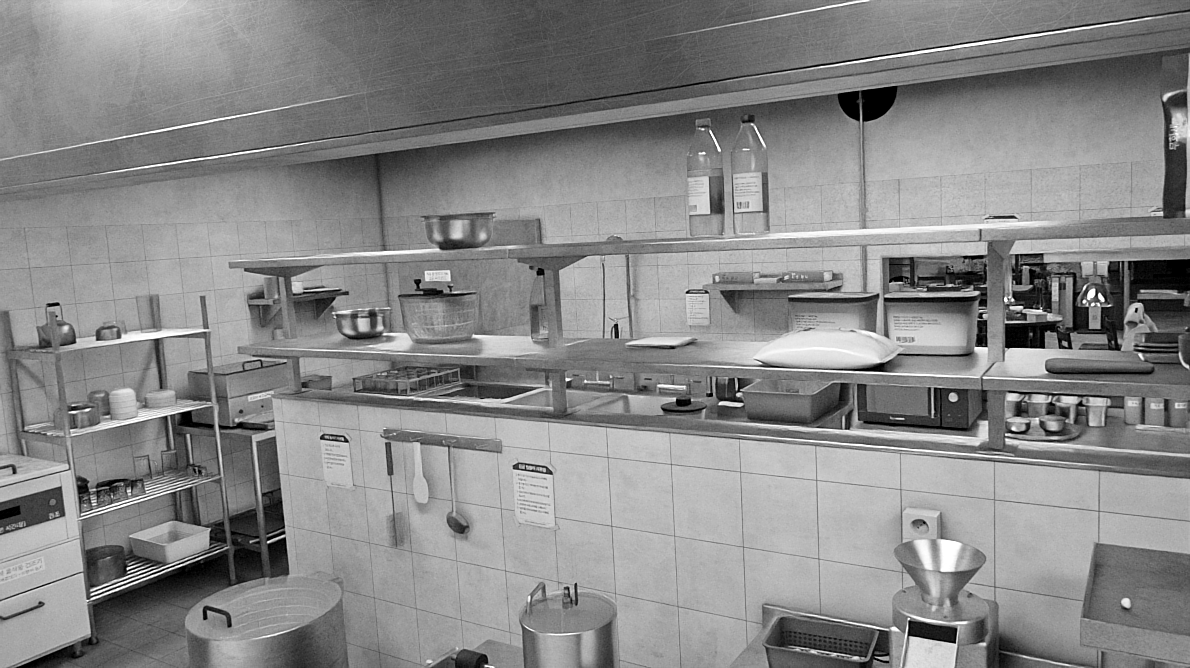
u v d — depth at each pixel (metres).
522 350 2.547
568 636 1.878
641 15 0.454
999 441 1.945
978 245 4.239
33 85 0.781
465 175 5.884
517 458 2.635
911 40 0.352
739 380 4.977
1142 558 1.711
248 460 5.437
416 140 0.518
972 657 1.715
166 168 0.630
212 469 5.229
